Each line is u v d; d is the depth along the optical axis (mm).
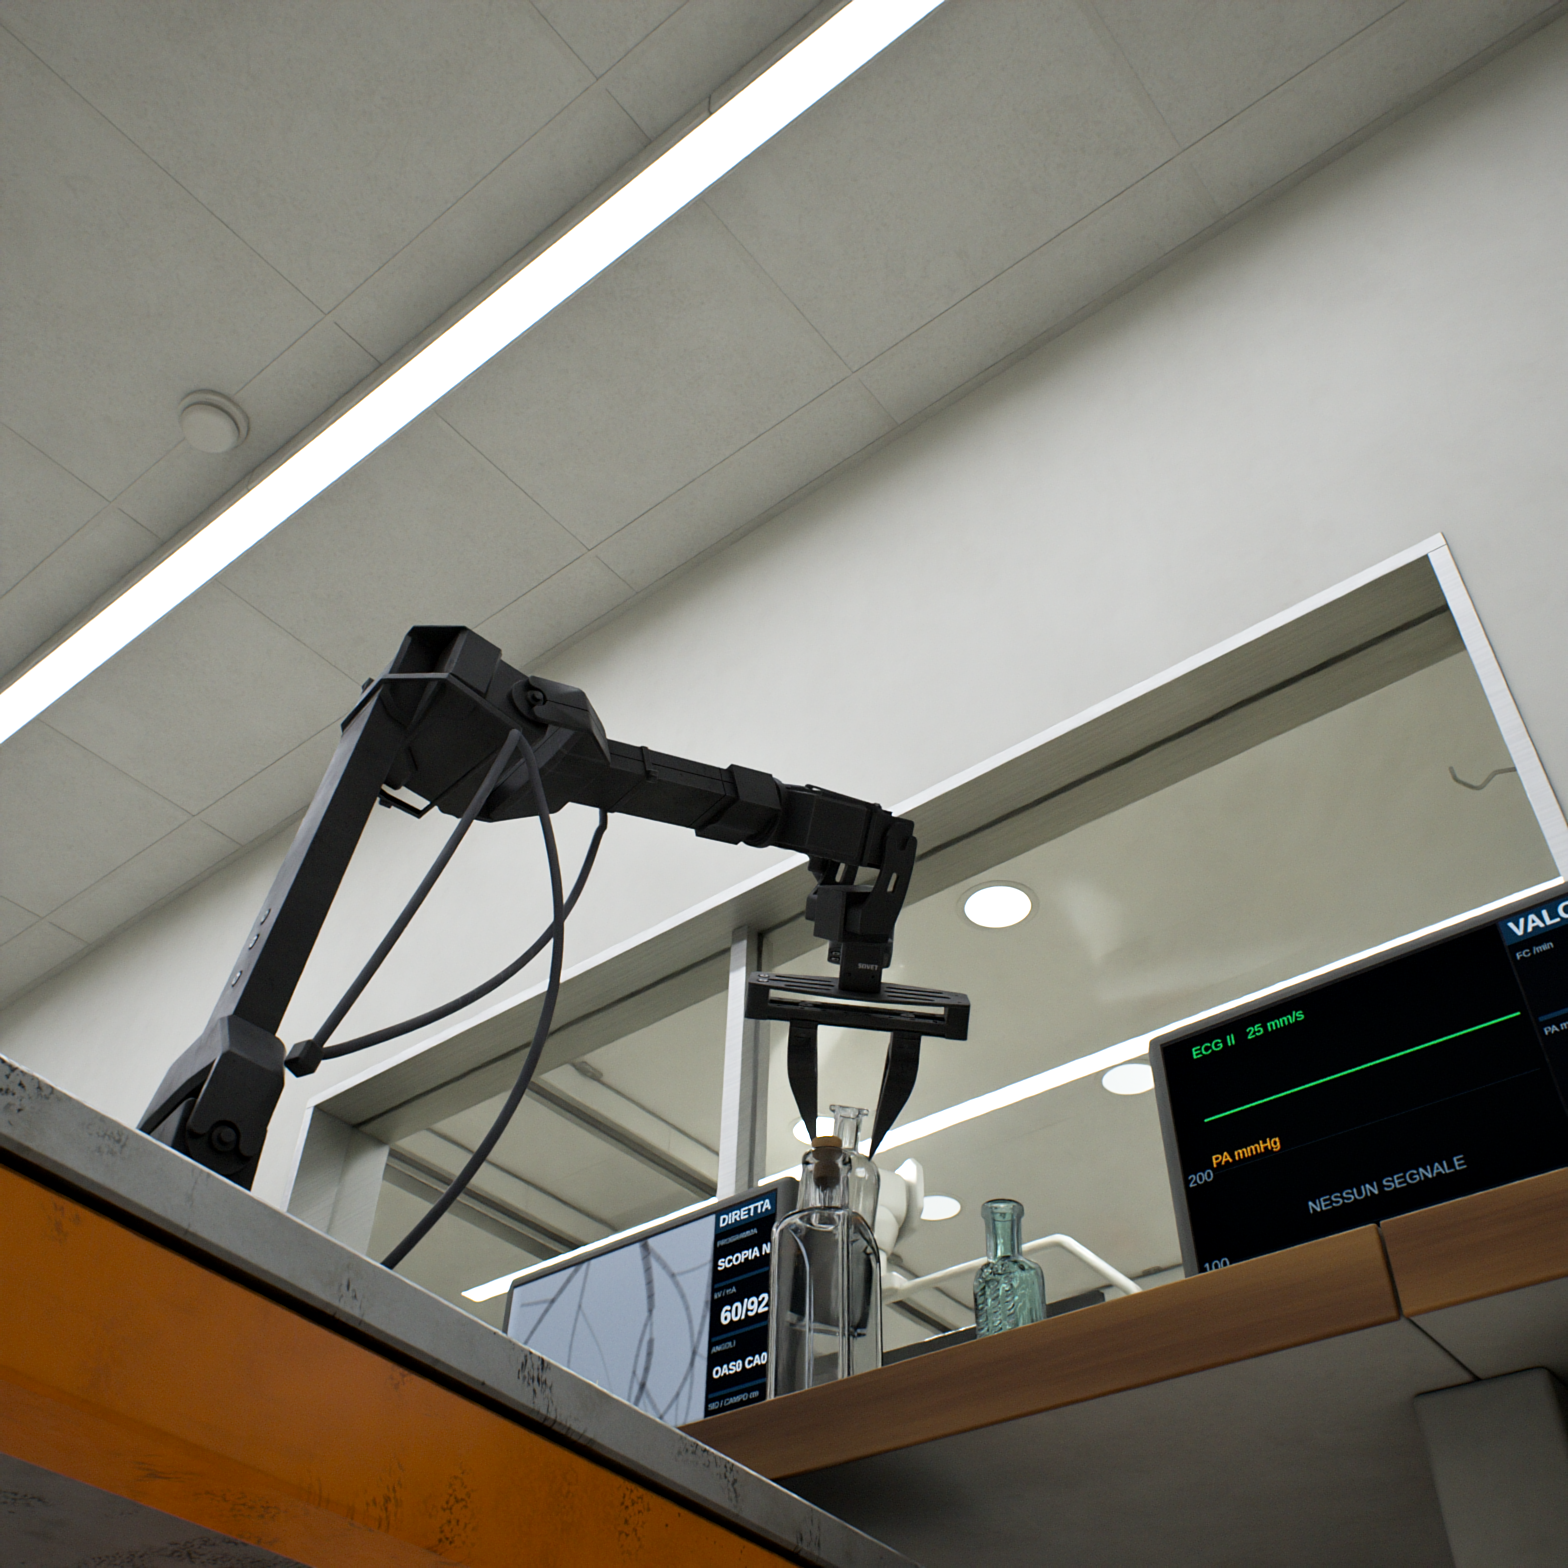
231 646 2954
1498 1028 1134
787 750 2278
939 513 2370
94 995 3523
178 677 3017
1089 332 2382
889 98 2164
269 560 2796
